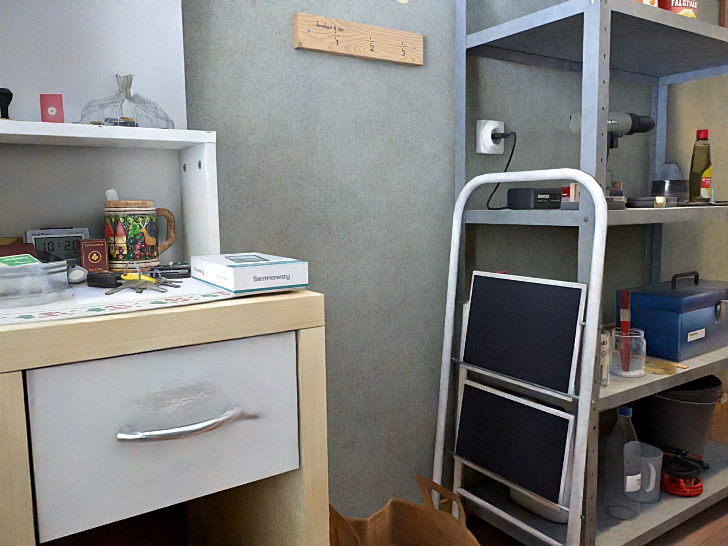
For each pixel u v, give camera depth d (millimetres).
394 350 1455
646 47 1567
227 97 1170
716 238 2288
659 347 1539
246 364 666
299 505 730
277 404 692
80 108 980
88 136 859
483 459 1392
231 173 1187
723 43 1539
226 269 689
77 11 966
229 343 653
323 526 736
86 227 1000
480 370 1409
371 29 1317
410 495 1523
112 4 994
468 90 1519
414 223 1457
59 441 565
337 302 1352
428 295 1501
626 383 1339
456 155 1488
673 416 1650
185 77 1122
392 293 1437
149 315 597
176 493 633
